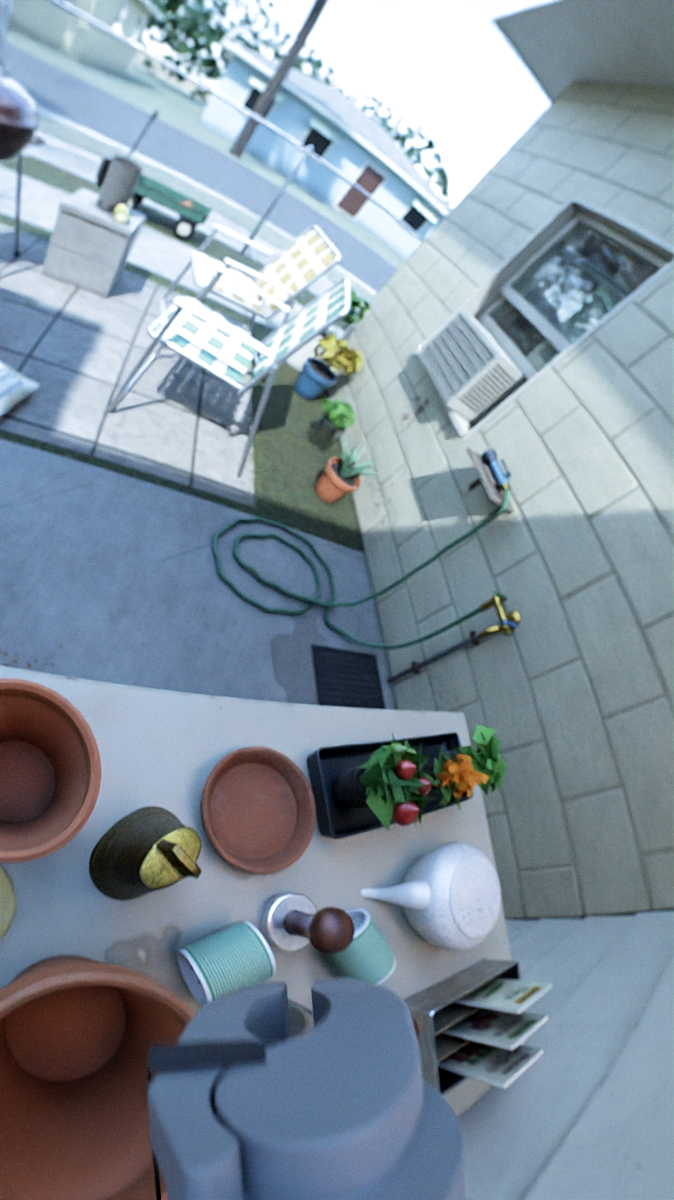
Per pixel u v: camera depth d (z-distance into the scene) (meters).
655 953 0.585
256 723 0.446
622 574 1.090
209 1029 0.087
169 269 2.489
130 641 1.212
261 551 1.711
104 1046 0.210
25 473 1.226
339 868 0.413
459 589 1.605
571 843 1.029
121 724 0.361
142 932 0.280
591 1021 0.450
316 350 2.404
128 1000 0.228
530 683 1.279
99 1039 0.212
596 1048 0.384
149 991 0.171
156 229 2.755
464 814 0.561
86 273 1.766
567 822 1.057
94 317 1.788
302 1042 0.080
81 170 2.649
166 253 2.603
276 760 0.418
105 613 1.202
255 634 1.502
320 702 1.525
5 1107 0.135
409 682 1.719
